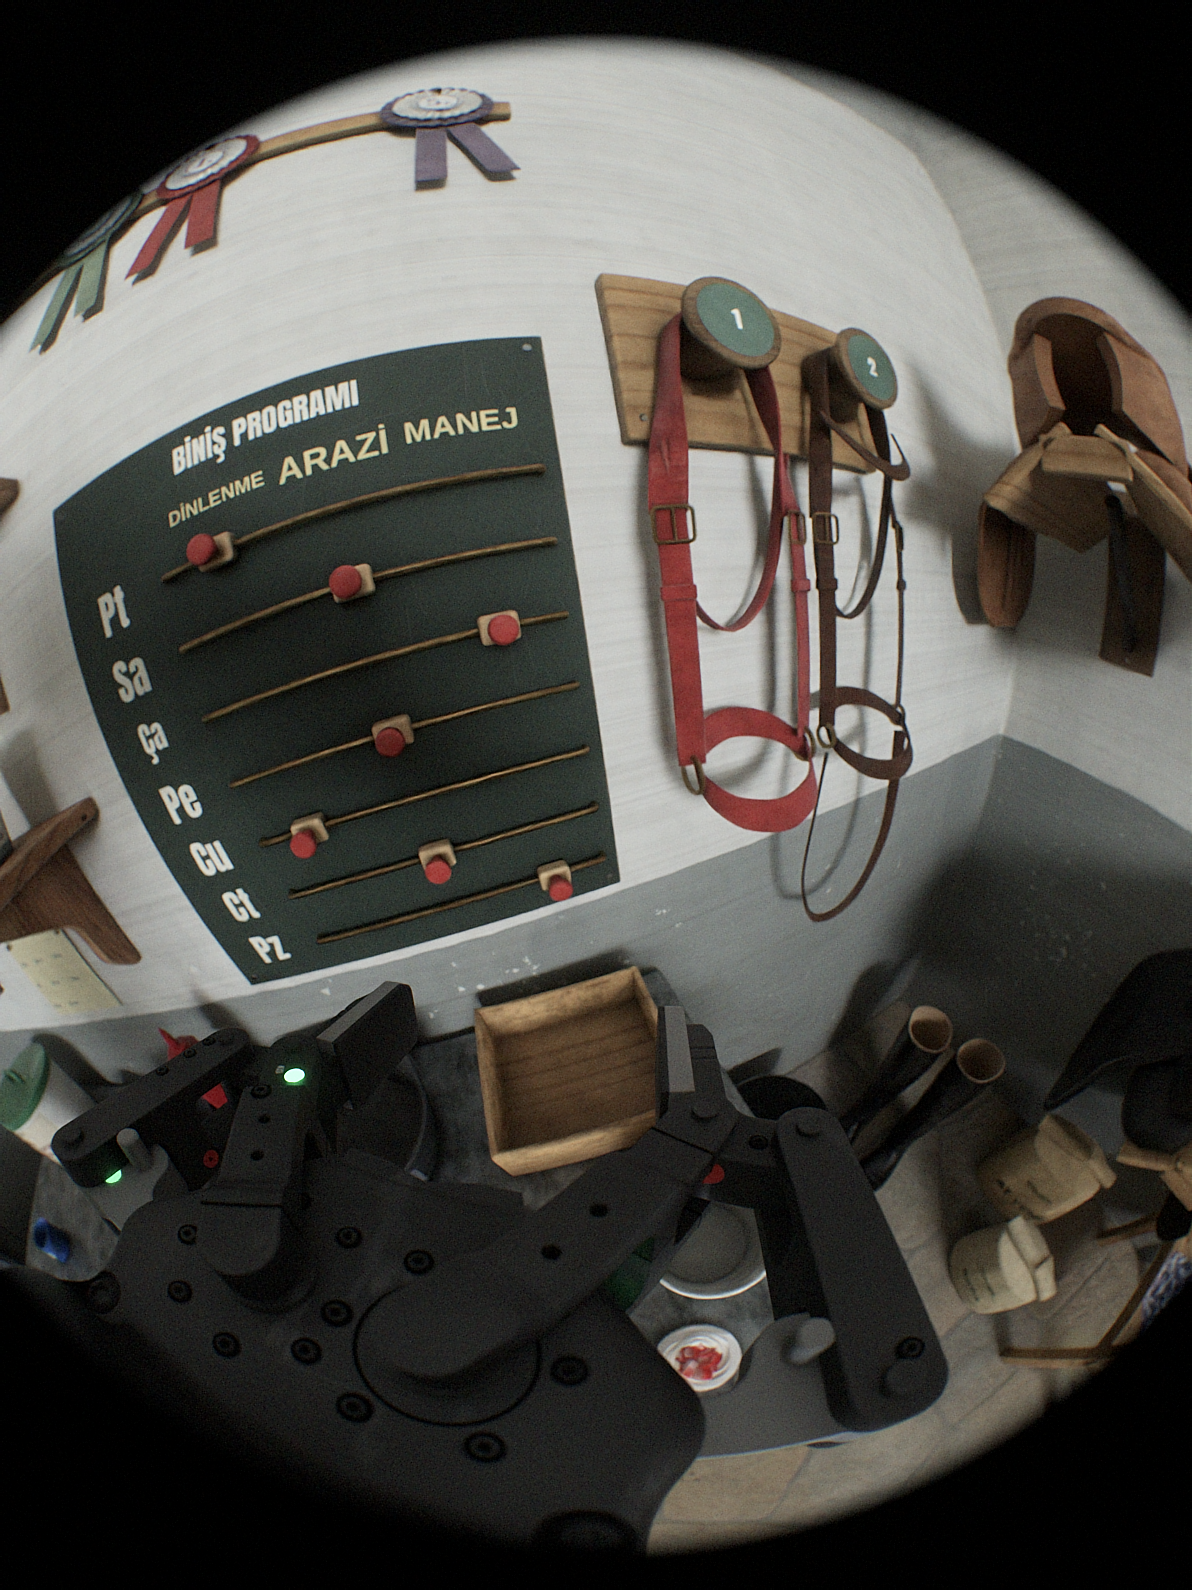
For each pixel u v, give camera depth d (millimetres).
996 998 797
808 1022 916
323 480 220
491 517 275
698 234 188
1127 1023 297
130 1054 346
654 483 277
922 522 421
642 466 308
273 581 238
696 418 282
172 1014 356
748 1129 63
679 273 215
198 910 308
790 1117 60
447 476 251
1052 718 578
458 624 302
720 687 428
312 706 287
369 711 306
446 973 467
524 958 495
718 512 346
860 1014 1069
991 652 590
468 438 242
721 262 212
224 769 276
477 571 290
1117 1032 309
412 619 289
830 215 166
